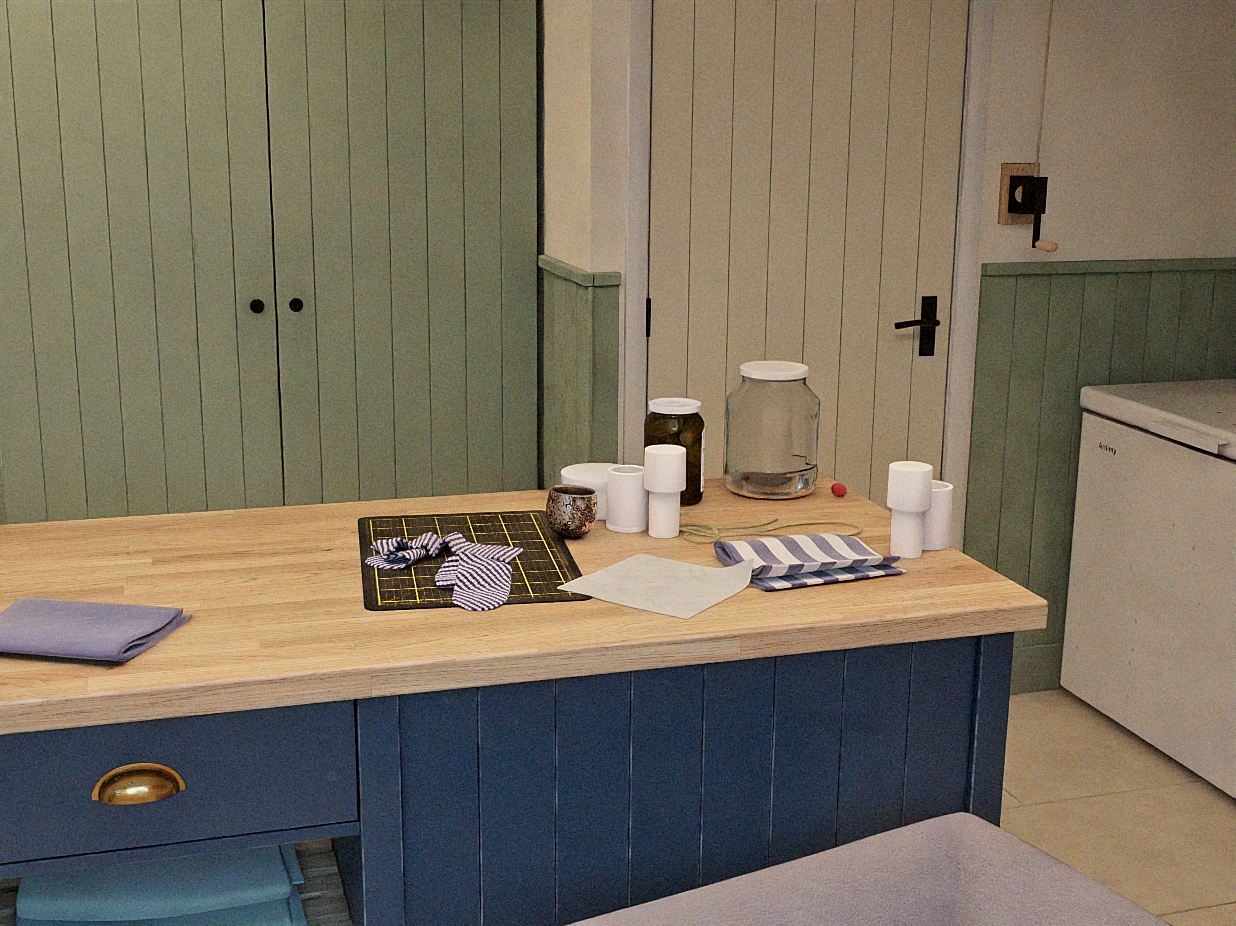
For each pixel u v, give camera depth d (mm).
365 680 1785
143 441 3738
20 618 1891
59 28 3473
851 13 3581
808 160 3633
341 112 3697
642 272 3561
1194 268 3984
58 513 3717
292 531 2326
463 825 1911
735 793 2017
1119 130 3858
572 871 1972
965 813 1849
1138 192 3915
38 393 3640
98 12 3489
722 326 3666
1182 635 3575
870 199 3703
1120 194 3901
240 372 3768
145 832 1783
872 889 1704
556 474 3905
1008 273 3826
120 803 1740
